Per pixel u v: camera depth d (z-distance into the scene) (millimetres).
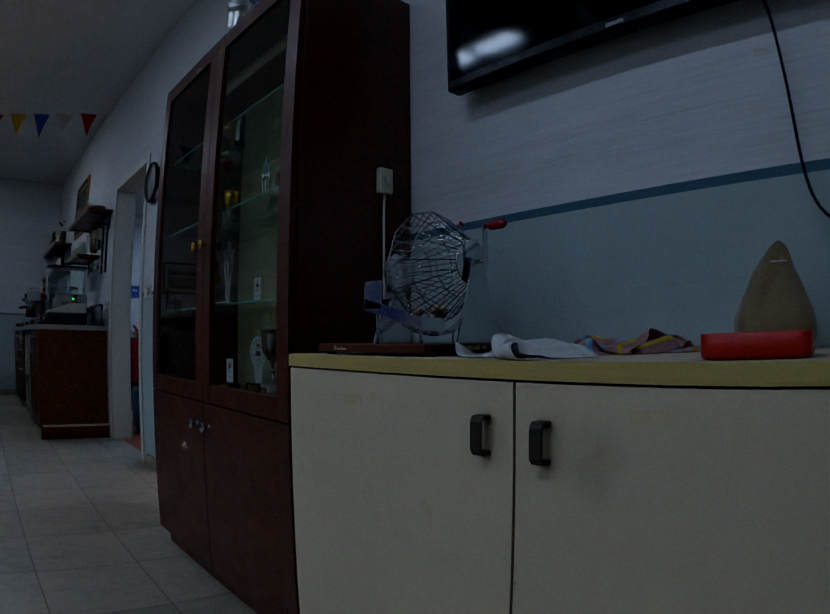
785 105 875
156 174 3368
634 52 1111
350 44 1502
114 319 4274
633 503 614
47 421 3935
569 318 1219
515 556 733
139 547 1972
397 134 1598
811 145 842
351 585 1002
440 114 1545
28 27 3225
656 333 959
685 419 577
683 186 1033
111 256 4322
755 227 925
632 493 616
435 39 1574
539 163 1294
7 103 4402
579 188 1213
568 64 1238
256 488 1438
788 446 488
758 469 509
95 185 5199
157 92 3695
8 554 1638
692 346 938
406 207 1603
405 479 904
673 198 1049
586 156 1201
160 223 2136
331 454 1060
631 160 1120
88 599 1444
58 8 3088
